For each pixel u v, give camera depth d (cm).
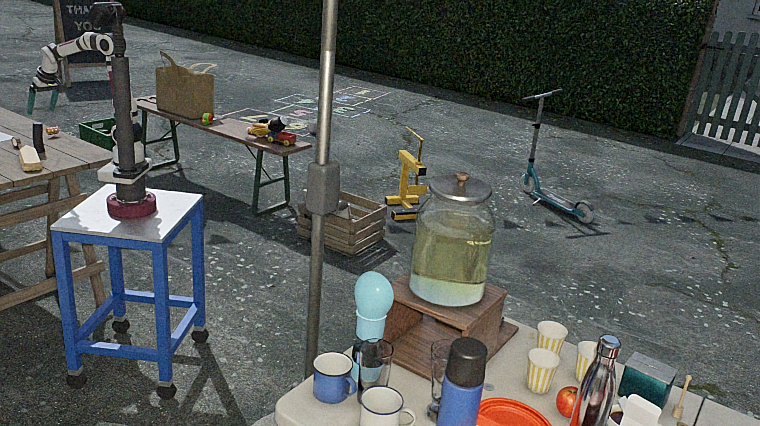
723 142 684.9
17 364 256.6
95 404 239.9
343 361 145.8
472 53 770.1
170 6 1047.7
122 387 249.8
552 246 404.8
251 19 953.6
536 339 172.4
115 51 203.9
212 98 432.1
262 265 348.9
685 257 407.5
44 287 275.3
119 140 214.3
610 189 514.2
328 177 177.2
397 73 842.5
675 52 643.9
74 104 599.1
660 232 441.6
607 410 129.4
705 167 594.3
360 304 140.8
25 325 280.7
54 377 251.6
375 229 380.0
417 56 815.6
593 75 696.1
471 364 117.7
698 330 327.3
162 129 553.4
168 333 234.6
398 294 150.9
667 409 150.3
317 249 186.8
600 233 430.7
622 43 671.3
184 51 881.3
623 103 688.3
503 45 742.5
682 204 497.1
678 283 373.5
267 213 412.2
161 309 228.9
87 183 430.8
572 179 528.6
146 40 931.5
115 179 220.3
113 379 253.6
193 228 257.8
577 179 529.7
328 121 172.5
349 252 365.5
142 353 237.1
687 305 350.3
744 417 150.1
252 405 247.0
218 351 276.0
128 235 218.4
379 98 730.0
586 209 438.8
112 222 226.1
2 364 255.8
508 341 170.3
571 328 318.2
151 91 667.9
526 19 719.8
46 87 232.6
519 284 355.1
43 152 266.9
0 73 680.5
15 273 319.0
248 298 317.0
